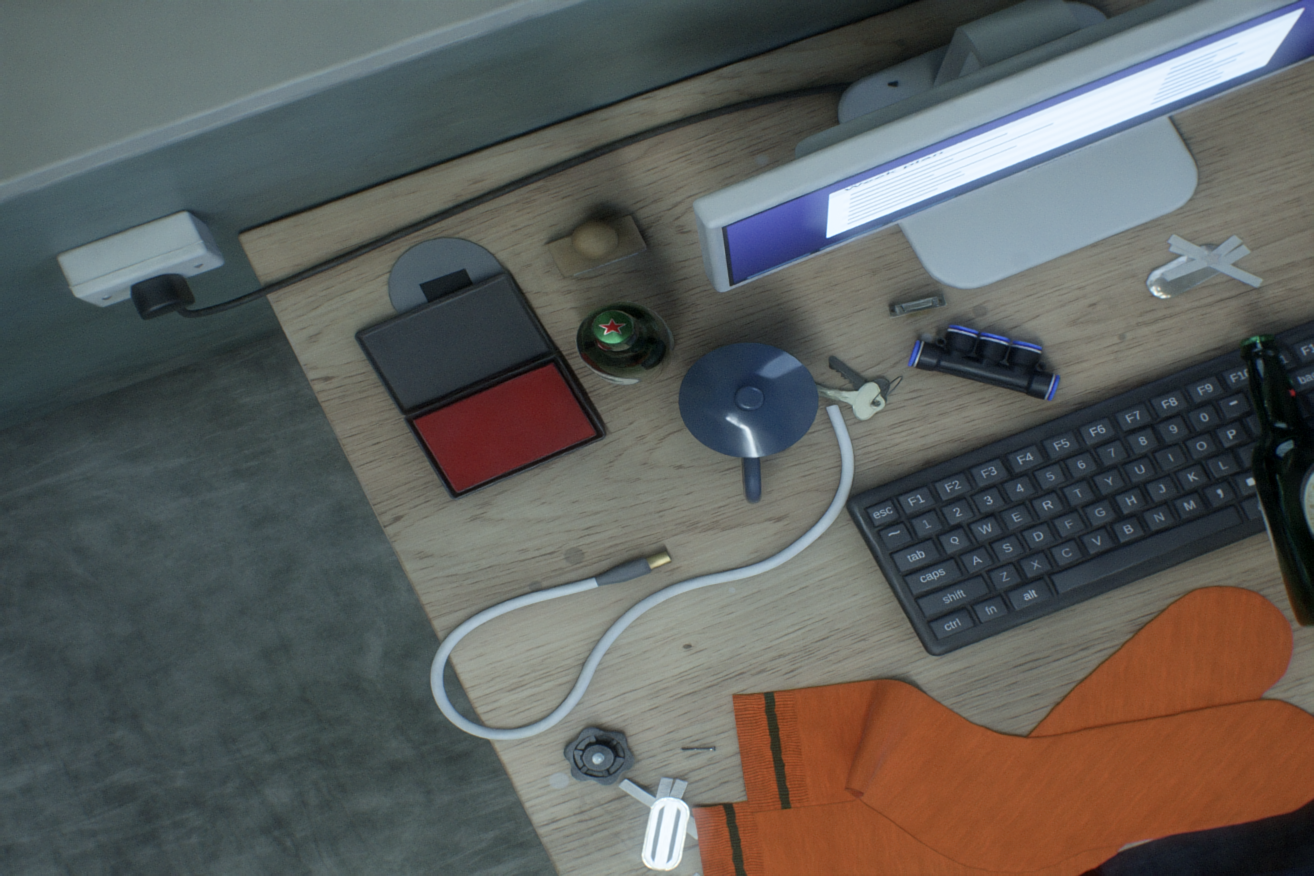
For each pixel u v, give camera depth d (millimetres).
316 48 1777
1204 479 2212
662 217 2244
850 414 2237
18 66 1776
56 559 2961
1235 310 2240
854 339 2239
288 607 2959
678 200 2244
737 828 2219
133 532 2962
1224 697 2224
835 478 2234
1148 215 2232
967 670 2227
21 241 1978
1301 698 2226
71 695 2955
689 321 2240
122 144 1778
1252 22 1878
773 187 1856
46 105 1775
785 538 2232
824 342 2239
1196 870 2946
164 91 1776
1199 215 2244
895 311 2228
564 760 2224
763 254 2022
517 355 2236
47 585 2960
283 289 2241
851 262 2242
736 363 2142
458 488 2220
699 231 1932
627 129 2247
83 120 1775
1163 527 2218
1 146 1774
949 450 2235
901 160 1875
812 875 2218
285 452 2966
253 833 2948
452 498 2218
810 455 2235
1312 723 2223
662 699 2227
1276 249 2242
